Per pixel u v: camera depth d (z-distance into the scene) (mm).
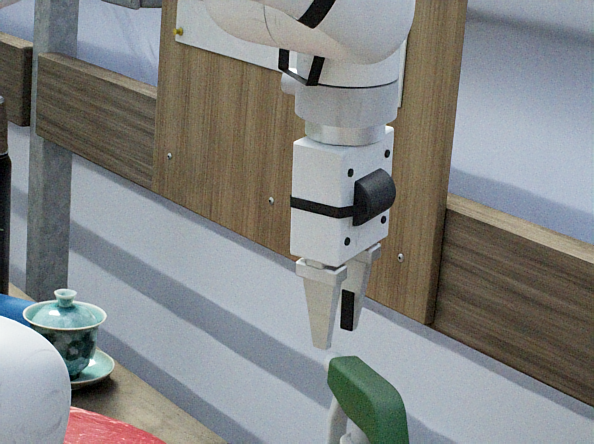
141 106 1574
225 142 1403
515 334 1084
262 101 1339
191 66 1447
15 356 688
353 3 754
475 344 1126
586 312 1017
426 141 1137
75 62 1745
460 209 1131
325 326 971
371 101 902
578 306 1024
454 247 1138
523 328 1076
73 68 1717
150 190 1576
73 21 1830
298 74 919
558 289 1040
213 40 1402
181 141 1478
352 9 756
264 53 1325
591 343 1016
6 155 1610
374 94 901
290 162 1307
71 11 1824
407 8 807
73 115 1728
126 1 1536
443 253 1150
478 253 1114
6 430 677
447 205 1143
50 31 1812
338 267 950
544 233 1073
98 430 1307
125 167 1619
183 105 1468
